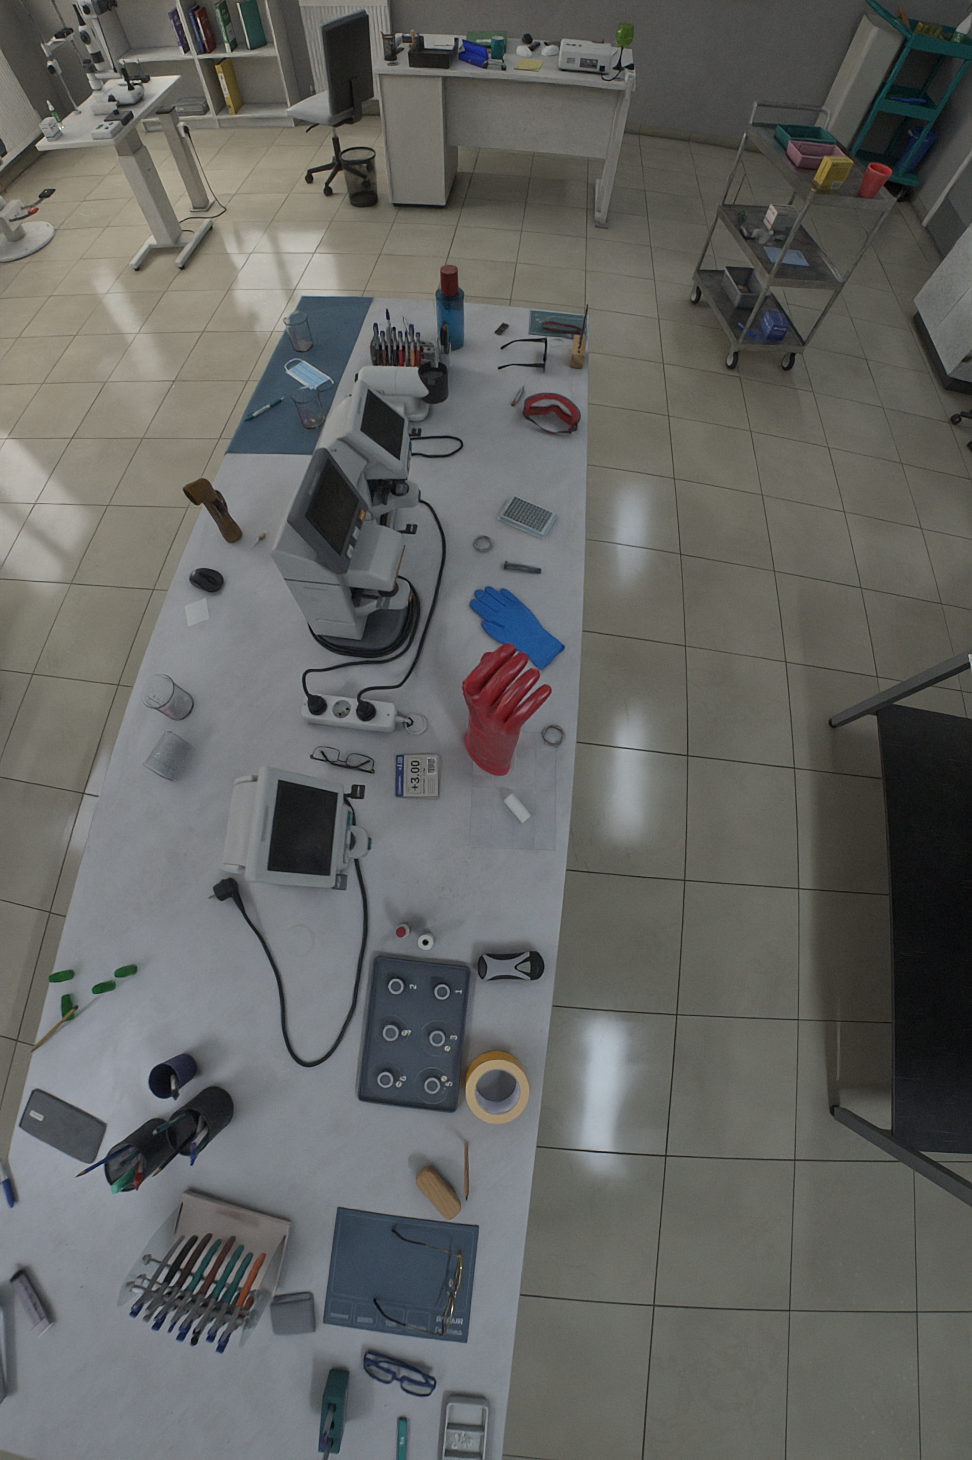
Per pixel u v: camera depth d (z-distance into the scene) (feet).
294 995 2.921
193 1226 2.437
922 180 10.691
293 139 11.521
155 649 3.651
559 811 3.303
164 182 10.805
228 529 3.806
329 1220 2.512
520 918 3.091
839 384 8.321
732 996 5.121
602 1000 5.129
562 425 4.397
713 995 5.129
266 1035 2.840
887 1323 4.032
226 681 3.570
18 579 6.772
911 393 8.344
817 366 8.469
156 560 6.846
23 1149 2.567
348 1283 2.397
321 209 10.120
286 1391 2.215
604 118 8.366
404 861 3.196
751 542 7.025
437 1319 2.343
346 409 2.973
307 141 11.460
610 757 5.984
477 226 9.826
